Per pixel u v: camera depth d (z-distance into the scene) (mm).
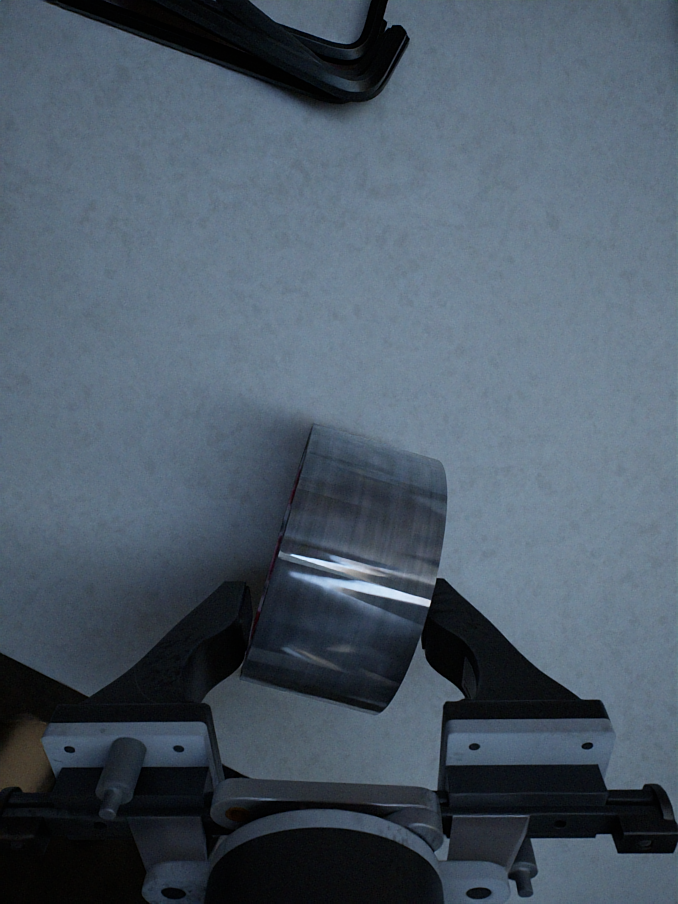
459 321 306
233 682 318
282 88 292
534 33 295
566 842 335
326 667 217
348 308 303
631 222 305
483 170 300
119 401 302
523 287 306
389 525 216
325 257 300
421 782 328
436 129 297
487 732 164
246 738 321
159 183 294
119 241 295
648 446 316
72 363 300
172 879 151
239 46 281
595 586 322
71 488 305
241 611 226
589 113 299
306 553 209
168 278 298
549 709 170
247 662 220
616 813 164
